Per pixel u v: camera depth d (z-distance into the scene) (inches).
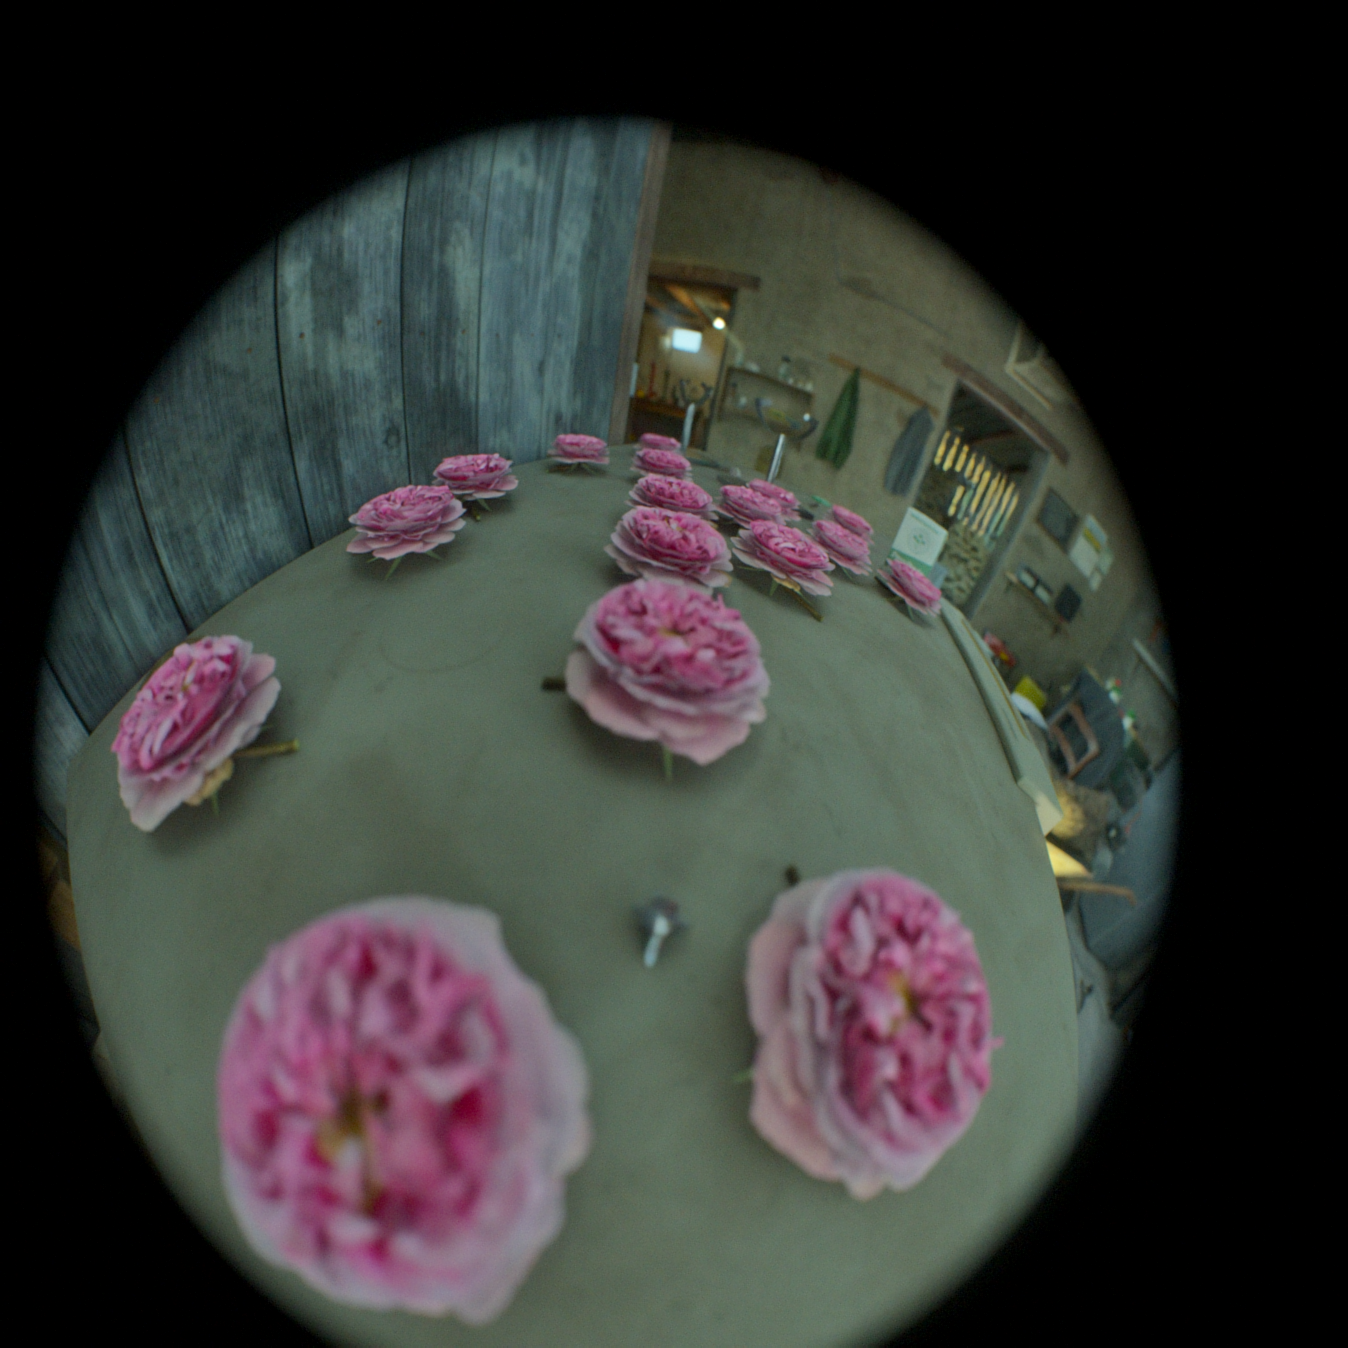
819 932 3.54
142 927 2.98
